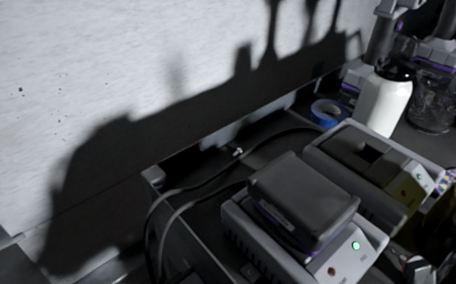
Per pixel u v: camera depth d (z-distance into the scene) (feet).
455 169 1.734
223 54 2.354
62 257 2.336
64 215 2.137
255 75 2.760
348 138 1.611
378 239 1.188
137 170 2.387
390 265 1.307
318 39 3.152
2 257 1.958
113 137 2.069
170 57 2.040
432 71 2.419
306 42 3.033
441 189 1.622
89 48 1.656
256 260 1.238
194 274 1.468
